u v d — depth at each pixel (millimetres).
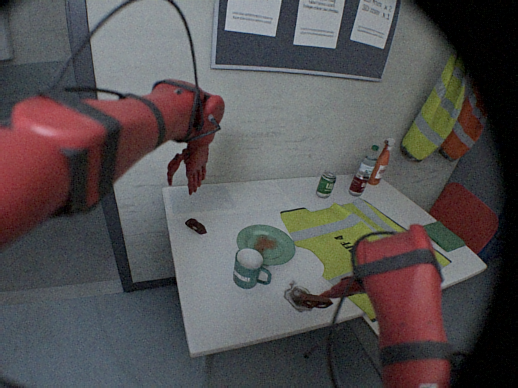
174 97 410
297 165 1274
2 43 1511
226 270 792
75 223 2022
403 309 284
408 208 1142
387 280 315
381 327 301
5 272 1581
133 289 1540
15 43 1609
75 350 1238
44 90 235
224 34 836
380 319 307
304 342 1352
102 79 851
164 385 1146
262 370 1226
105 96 887
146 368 1203
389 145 1173
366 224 984
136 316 1424
